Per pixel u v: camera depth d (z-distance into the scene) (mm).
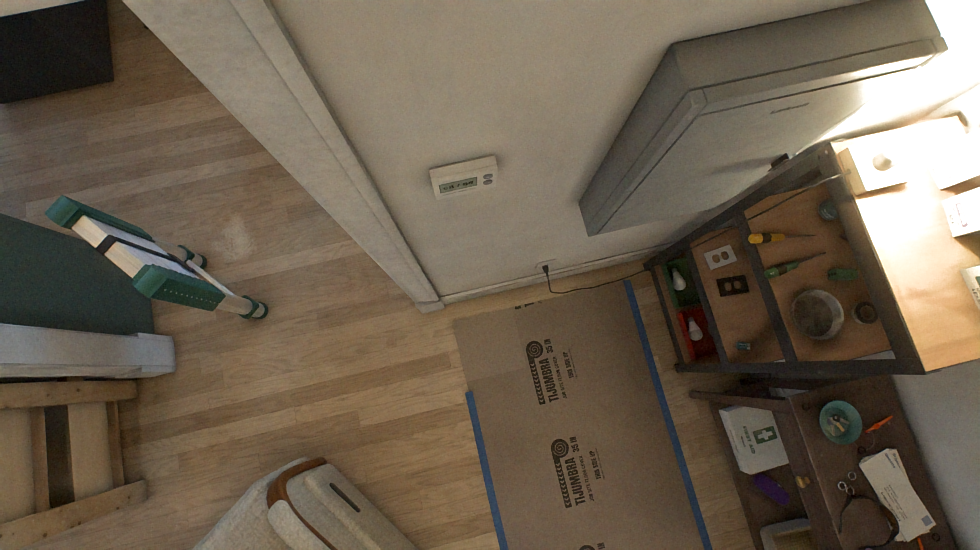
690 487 2176
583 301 2344
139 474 2180
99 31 2546
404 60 546
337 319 2323
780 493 1970
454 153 803
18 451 1702
